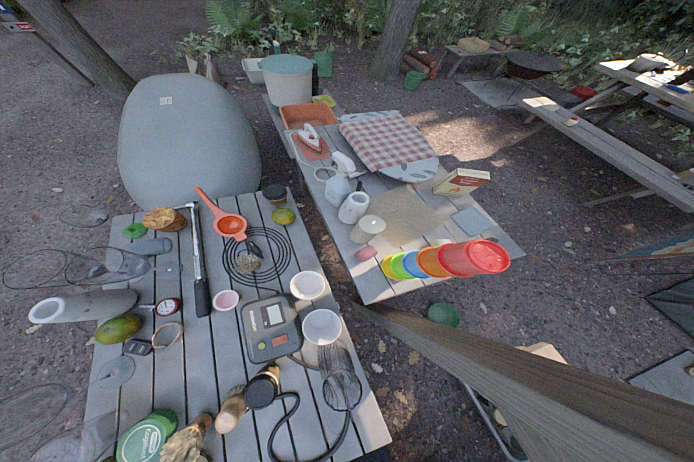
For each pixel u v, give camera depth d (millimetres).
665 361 1098
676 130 2151
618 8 3102
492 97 2523
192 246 630
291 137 900
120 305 488
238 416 387
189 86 1189
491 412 954
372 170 734
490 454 880
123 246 619
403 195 757
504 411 293
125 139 948
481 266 291
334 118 1217
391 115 898
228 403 412
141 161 877
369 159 745
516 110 2332
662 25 3204
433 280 595
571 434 177
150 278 574
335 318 487
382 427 438
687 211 1168
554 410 184
